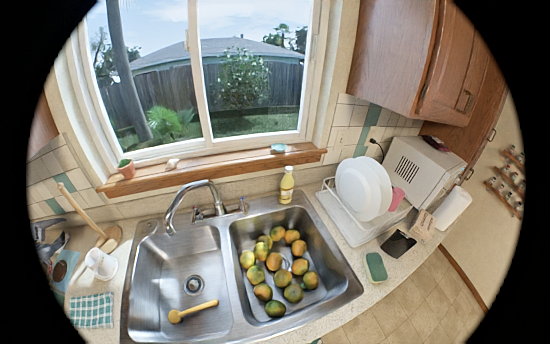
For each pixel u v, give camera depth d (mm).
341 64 499
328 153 762
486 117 446
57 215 379
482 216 838
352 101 612
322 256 596
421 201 650
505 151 545
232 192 694
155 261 558
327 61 522
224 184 655
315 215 665
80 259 355
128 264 412
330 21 428
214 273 608
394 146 769
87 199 442
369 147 845
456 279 981
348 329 873
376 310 960
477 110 493
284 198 687
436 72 261
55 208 365
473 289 778
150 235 527
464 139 627
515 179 472
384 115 725
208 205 683
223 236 564
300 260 609
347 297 400
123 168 449
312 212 678
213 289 553
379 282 423
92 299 264
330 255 541
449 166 543
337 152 779
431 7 161
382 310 950
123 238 491
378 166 501
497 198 680
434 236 552
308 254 705
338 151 777
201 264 632
